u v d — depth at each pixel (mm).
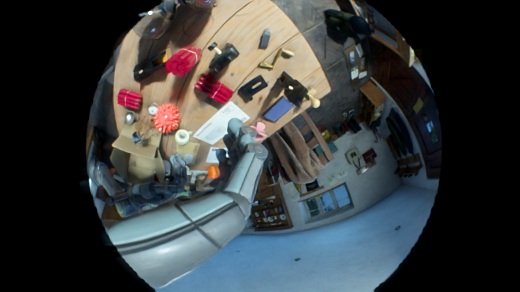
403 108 599
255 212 3737
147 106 196
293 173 692
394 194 1091
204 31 119
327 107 1641
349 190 2136
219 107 327
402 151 892
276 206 3427
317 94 383
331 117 1943
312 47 728
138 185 131
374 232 715
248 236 3562
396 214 574
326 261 803
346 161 2348
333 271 524
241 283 699
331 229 1818
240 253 1923
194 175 696
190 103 272
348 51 711
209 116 344
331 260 769
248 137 90
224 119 377
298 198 3035
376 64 696
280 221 3079
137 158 298
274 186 3288
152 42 63
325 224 2294
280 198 3233
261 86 304
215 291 420
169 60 90
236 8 89
